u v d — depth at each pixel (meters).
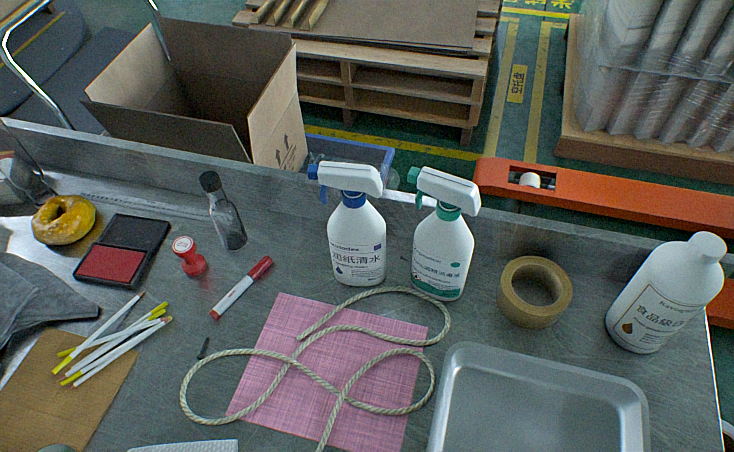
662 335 0.690
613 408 0.695
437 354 0.753
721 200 1.832
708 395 0.705
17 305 0.785
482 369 0.733
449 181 0.625
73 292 0.814
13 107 2.321
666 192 1.862
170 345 0.774
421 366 0.743
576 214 1.919
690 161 1.947
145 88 1.606
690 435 0.674
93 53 2.537
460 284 0.766
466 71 1.876
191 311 0.809
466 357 0.727
